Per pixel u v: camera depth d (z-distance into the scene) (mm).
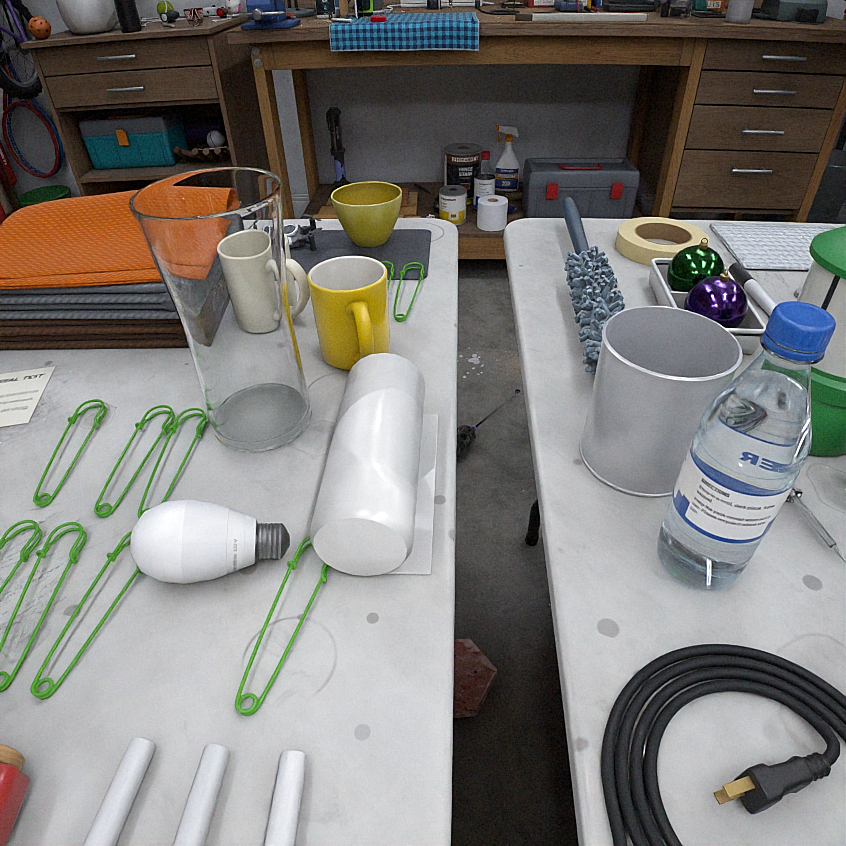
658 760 324
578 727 341
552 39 1788
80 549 447
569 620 394
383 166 2677
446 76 2419
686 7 1789
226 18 2115
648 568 424
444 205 2238
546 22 1718
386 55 1843
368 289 563
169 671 372
